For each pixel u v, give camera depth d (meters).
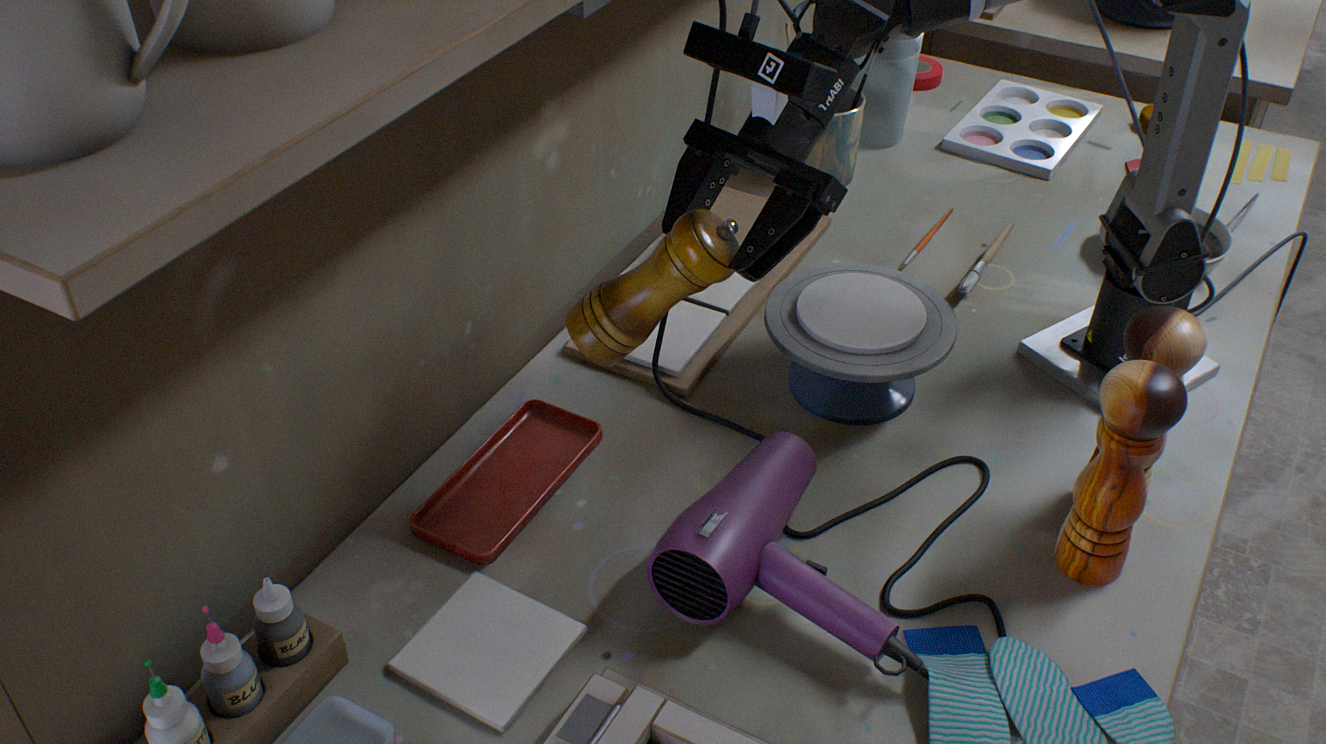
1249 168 1.527
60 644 0.780
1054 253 1.370
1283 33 1.757
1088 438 1.127
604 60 1.164
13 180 0.494
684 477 1.081
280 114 0.542
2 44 0.464
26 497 0.719
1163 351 0.924
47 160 0.502
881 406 1.142
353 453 1.001
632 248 1.352
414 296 1.007
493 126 1.032
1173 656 0.932
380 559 1.001
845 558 1.008
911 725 0.881
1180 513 1.052
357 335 0.955
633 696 0.853
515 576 0.989
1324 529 2.088
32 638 0.757
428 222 0.992
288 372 0.895
